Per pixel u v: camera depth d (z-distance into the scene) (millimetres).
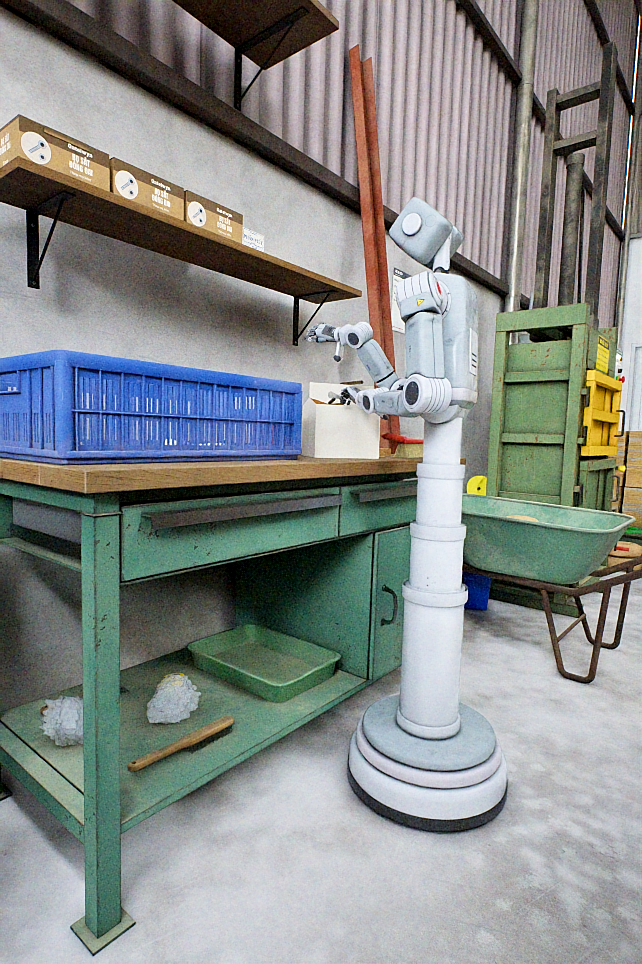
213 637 1687
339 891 1056
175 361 1722
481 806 1235
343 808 1291
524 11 3513
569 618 2737
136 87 1545
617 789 1394
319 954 927
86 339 1493
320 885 1069
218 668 1526
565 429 2709
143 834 1189
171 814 1253
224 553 1083
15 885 1047
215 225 1517
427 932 974
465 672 2065
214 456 1157
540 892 1068
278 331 2068
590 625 2641
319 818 1255
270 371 2052
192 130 1700
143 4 1568
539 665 2151
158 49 1599
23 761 1126
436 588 1303
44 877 1067
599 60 5084
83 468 852
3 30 1278
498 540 2139
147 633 1725
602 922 1006
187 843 1167
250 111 1880
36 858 1114
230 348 1892
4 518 1241
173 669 1580
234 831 1206
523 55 3528
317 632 1659
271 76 1955
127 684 1479
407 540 1629
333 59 2210
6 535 1248
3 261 1318
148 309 1633
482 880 1093
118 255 1545
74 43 1399
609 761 1516
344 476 1395
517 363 2899
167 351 1696
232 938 951
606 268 5893
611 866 1139
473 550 2235
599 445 3043
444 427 1286
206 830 1206
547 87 4061
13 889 1037
